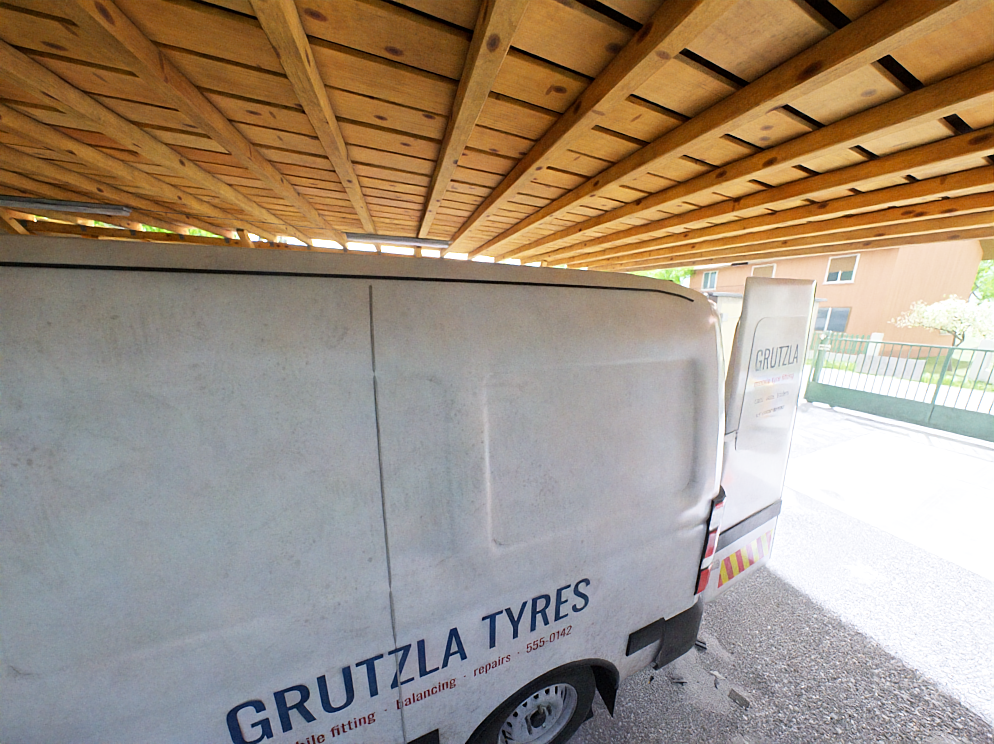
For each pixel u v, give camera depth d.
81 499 0.600
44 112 1.307
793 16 0.742
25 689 0.577
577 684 1.311
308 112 1.115
